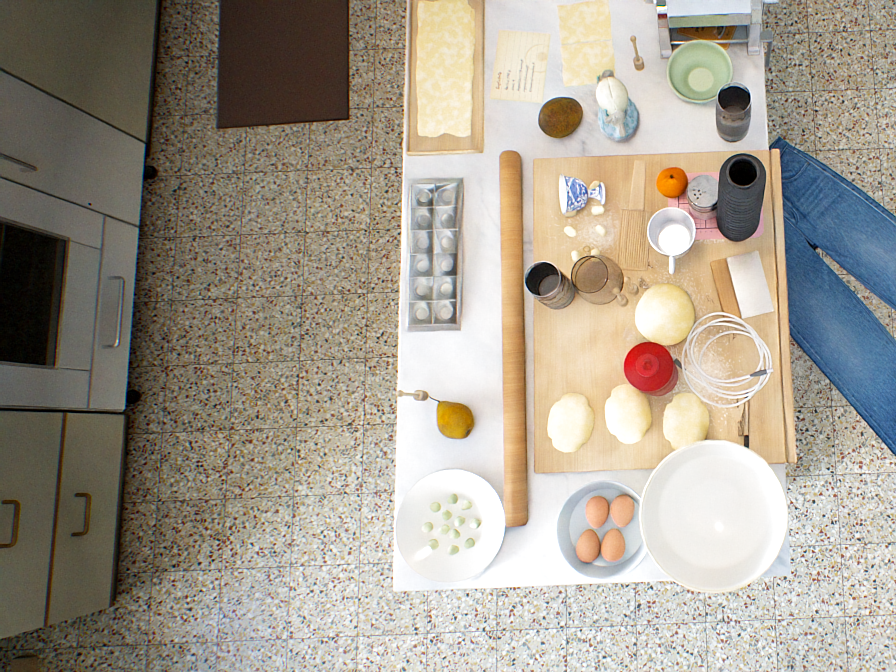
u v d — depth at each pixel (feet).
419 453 4.481
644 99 4.812
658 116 4.794
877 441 7.203
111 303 6.752
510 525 4.295
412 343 4.580
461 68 4.805
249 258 7.491
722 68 4.744
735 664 6.903
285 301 7.424
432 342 4.581
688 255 4.590
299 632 6.956
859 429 7.220
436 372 4.553
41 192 6.060
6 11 5.880
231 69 7.773
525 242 4.673
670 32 4.732
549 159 4.685
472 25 4.866
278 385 7.300
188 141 7.676
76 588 6.314
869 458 7.179
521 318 4.501
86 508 6.313
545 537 4.406
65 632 6.963
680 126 4.784
